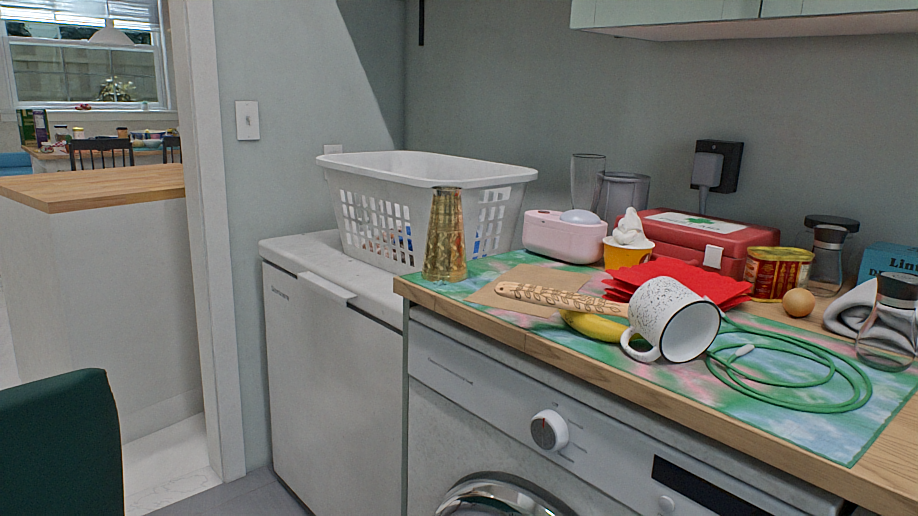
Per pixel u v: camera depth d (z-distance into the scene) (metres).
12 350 2.942
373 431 1.487
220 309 1.879
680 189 1.437
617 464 0.769
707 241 1.096
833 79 1.166
